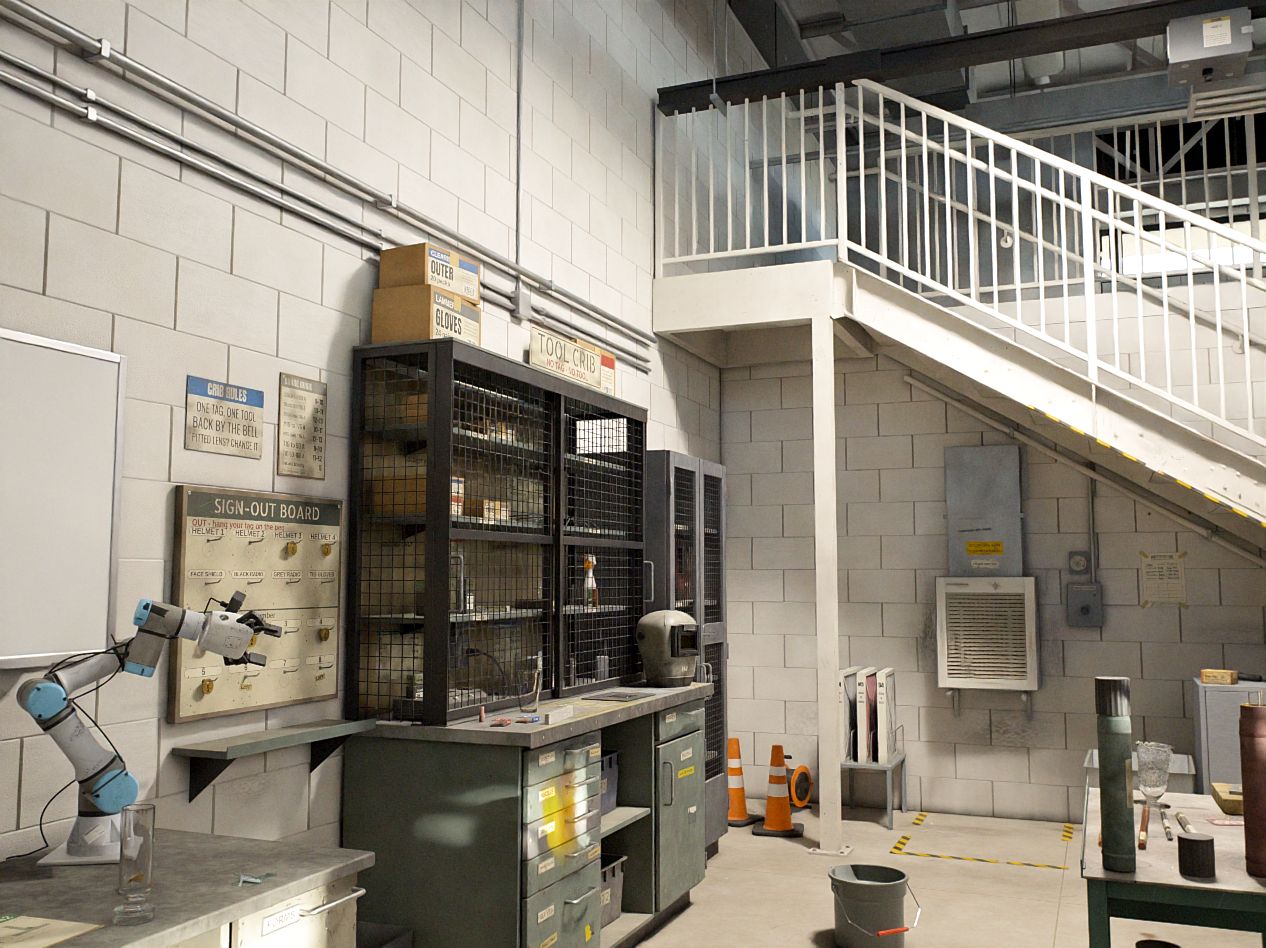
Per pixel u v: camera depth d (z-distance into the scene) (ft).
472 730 11.186
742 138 26.476
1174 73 17.608
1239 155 36.664
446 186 14.187
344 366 12.132
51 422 8.661
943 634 21.121
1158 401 20.903
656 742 14.407
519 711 12.668
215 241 10.411
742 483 23.832
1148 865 7.475
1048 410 18.098
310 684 11.267
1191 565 20.460
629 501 16.627
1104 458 20.925
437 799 11.344
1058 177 25.286
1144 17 17.770
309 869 7.886
